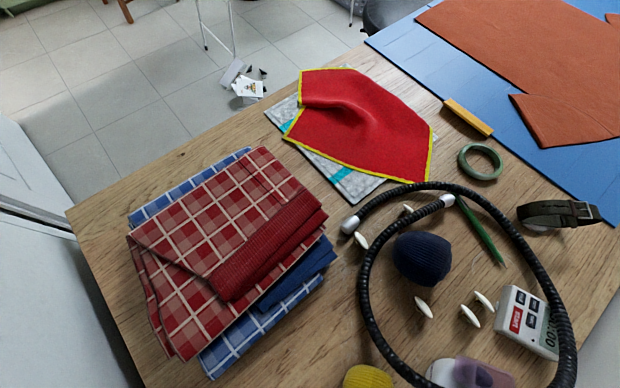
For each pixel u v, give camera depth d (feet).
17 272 0.928
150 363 0.994
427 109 1.575
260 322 0.943
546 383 0.999
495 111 1.562
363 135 1.425
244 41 6.208
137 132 5.006
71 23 6.324
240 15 6.628
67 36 6.121
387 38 1.826
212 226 1.031
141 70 5.712
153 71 5.708
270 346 1.028
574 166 1.407
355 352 1.026
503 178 1.382
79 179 4.550
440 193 1.335
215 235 1.015
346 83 1.624
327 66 1.711
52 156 4.732
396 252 1.093
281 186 1.105
